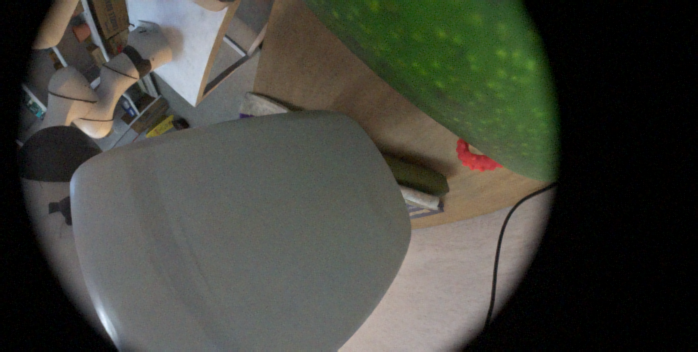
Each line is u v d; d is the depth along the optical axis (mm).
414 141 146
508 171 99
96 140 1526
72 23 587
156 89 2125
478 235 168
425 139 138
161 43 397
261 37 776
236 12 879
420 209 206
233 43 864
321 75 139
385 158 161
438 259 223
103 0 641
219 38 379
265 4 791
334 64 126
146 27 375
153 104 2161
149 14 340
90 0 546
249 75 1276
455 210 199
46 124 141
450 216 219
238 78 1346
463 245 188
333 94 149
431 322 137
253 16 874
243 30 974
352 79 129
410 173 146
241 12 871
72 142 73
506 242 107
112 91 307
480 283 111
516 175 93
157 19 350
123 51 314
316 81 145
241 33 997
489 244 137
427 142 139
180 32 370
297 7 100
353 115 157
